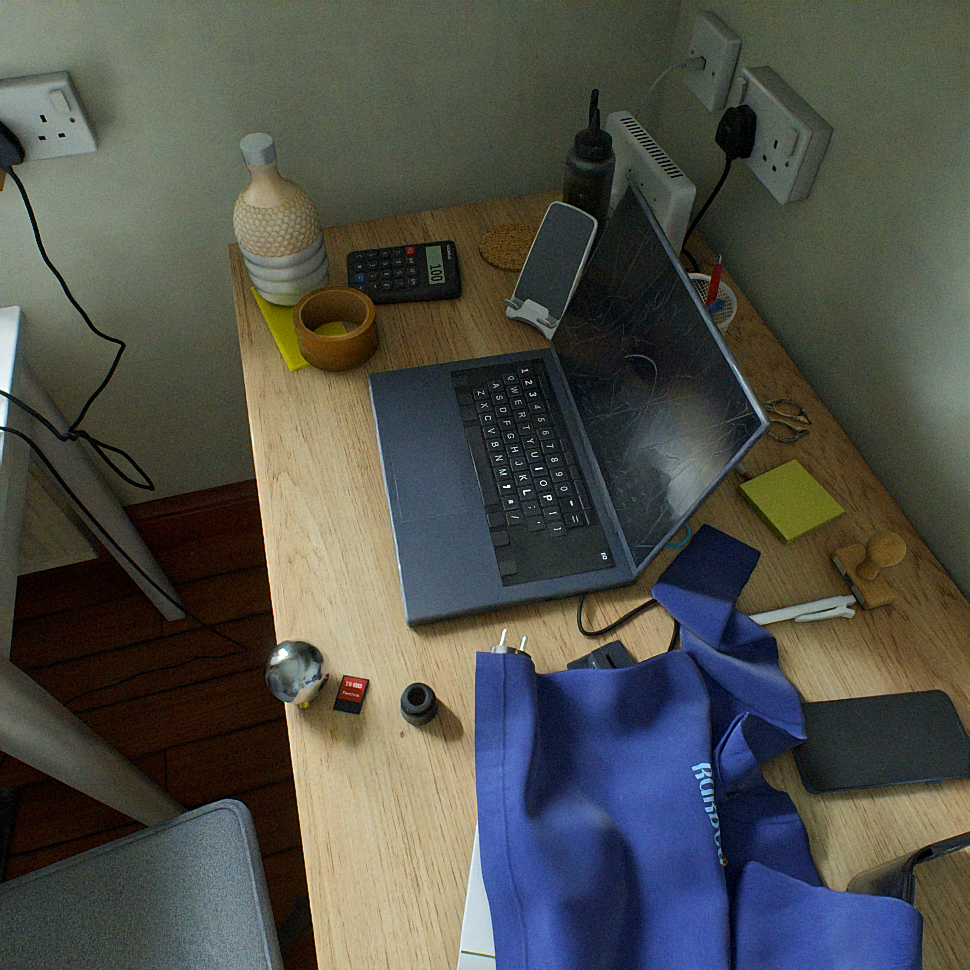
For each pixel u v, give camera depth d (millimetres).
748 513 770
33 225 948
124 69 886
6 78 858
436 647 684
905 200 705
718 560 732
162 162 983
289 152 1019
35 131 881
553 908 509
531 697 614
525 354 885
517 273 995
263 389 872
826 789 603
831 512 759
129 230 1044
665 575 705
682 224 908
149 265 1095
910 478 780
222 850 840
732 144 859
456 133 1063
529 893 520
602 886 536
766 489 775
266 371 889
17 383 884
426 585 704
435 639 688
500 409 831
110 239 1047
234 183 1032
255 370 890
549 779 599
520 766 575
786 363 897
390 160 1068
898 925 462
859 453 817
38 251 1032
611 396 749
